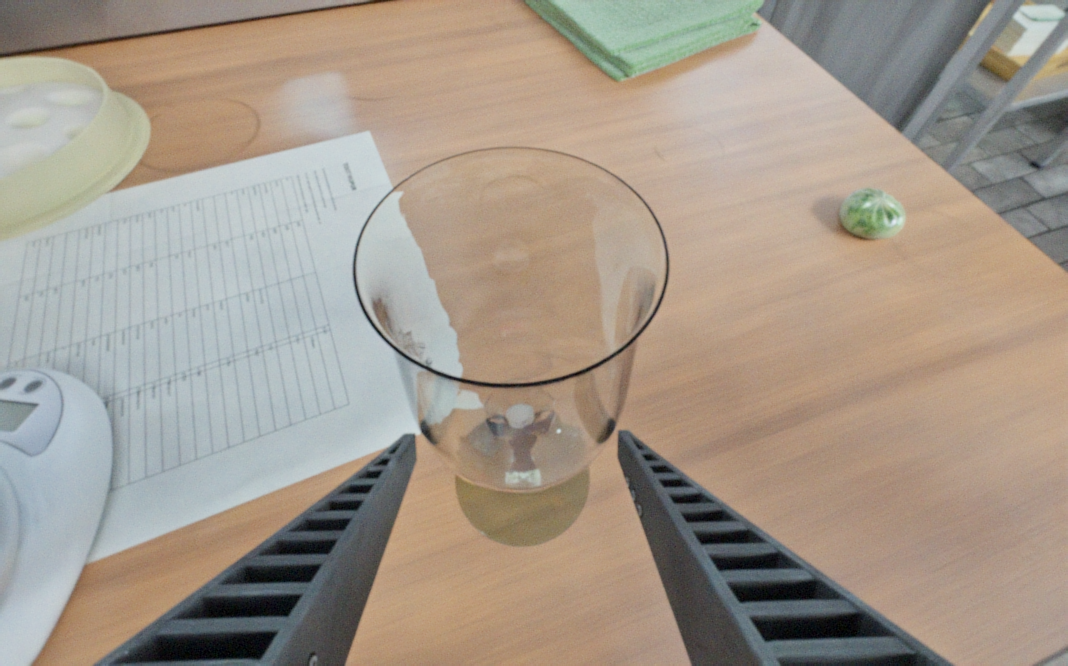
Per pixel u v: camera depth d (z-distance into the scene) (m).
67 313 0.342
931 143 1.705
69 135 0.411
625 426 0.304
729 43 0.553
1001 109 1.277
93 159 0.402
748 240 0.390
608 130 0.464
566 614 0.249
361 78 0.504
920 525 0.275
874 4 1.055
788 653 0.077
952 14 1.154
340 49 0.533
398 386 0.315
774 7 0.902
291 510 0.274
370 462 0.150
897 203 0.382
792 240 0.391
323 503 0.124
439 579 0.256
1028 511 0.280
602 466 0.290
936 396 0.318
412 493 0.280
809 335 0.342
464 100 0.486
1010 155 1.674
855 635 0.087
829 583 0.093
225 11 0.537
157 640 0.081
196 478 0.282
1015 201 1.551
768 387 0.320
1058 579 0.261
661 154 0.446
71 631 0.242
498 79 0.507
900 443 0.301
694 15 0.542
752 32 0.567
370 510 0.122
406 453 0.162
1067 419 0.311
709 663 0.094
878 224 0.376
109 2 0.499
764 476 0.288
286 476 0.283
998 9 1.125
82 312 0.343
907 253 0.385
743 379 0.323
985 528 0.274
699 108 0.485
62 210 0.389
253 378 0.317
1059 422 0.310
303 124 0.461
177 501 0.275
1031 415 0.312
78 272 0.362
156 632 0.081
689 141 0.457
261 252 0.375
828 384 0.322
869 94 1.275
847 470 0.291
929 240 0.393
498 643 0.242
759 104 0.490
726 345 0.337
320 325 0.340
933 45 1.213
